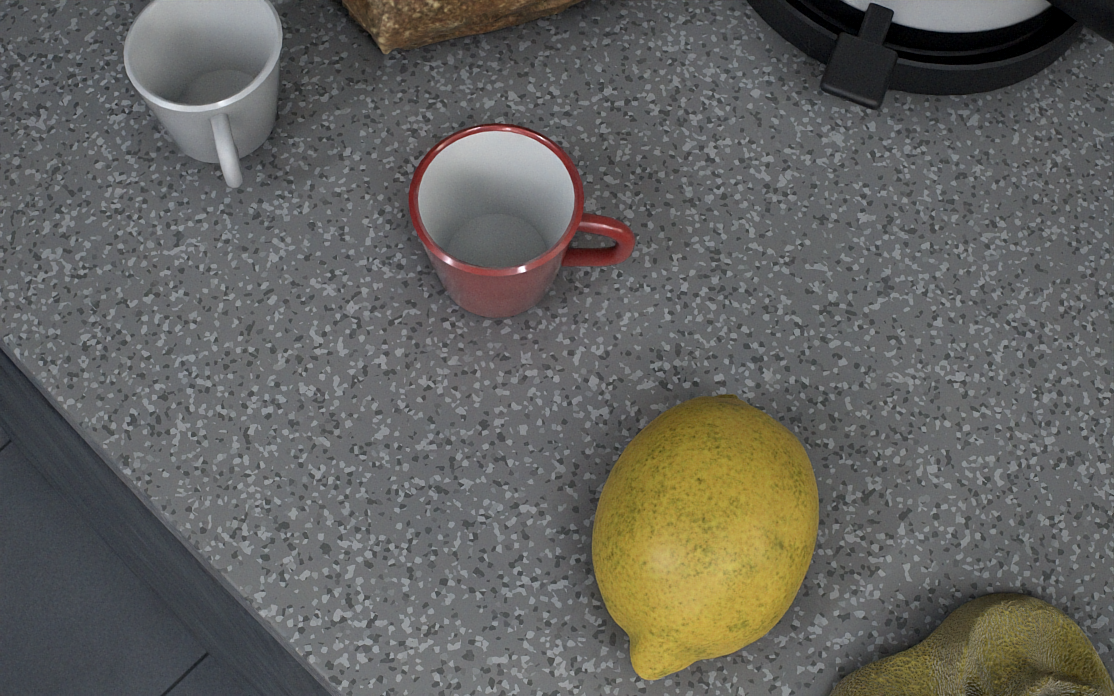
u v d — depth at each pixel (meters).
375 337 0.624
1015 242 0.651
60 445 0.826
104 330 0.620
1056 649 0.570
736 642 0.539
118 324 0.622
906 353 0.629
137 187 0.646
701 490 0.529
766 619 0.537
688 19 0.688
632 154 0.660
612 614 0.547
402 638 0.577
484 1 0.638
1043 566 0.596
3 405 1.062
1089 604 0.590
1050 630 0.569
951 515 0.603
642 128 0.665
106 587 1.489
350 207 0.646
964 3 0.635
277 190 0.648
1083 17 0.629
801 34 0.673
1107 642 0.584
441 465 0.604
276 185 0.649
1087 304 0.641
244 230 0.640
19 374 0.682
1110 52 0.693
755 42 0.685
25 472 1.531
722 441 0.539
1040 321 0.637
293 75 0.670
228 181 0.611
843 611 0.587
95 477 0.777
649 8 0.690
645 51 0.681
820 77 0.679
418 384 0.617
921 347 0.631
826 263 0.644
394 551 0.590
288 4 0.685
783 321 0.633
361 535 0.592
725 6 0.692
